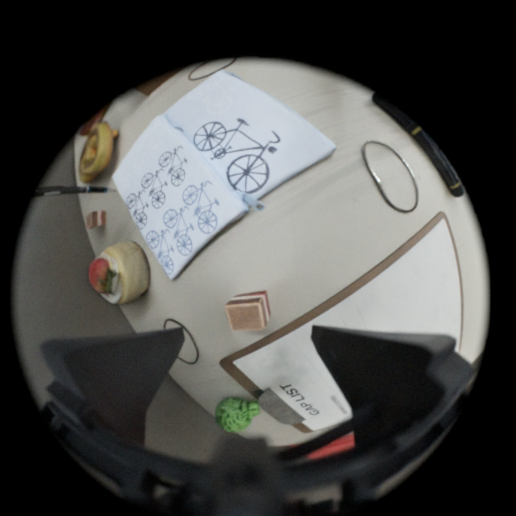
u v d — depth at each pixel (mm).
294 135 80
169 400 224
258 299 126
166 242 136
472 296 66
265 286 143
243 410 178
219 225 114
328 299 130
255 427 246
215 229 116
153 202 124
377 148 68
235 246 137
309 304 138
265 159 96
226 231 134
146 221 131
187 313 178
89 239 200
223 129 90
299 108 71
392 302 110
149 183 117
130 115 89
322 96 56
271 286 142
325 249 119
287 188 108
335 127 72
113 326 203
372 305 117
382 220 95
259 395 192
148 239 137
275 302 146
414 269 93
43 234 101
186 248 128
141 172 114
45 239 106
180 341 96
